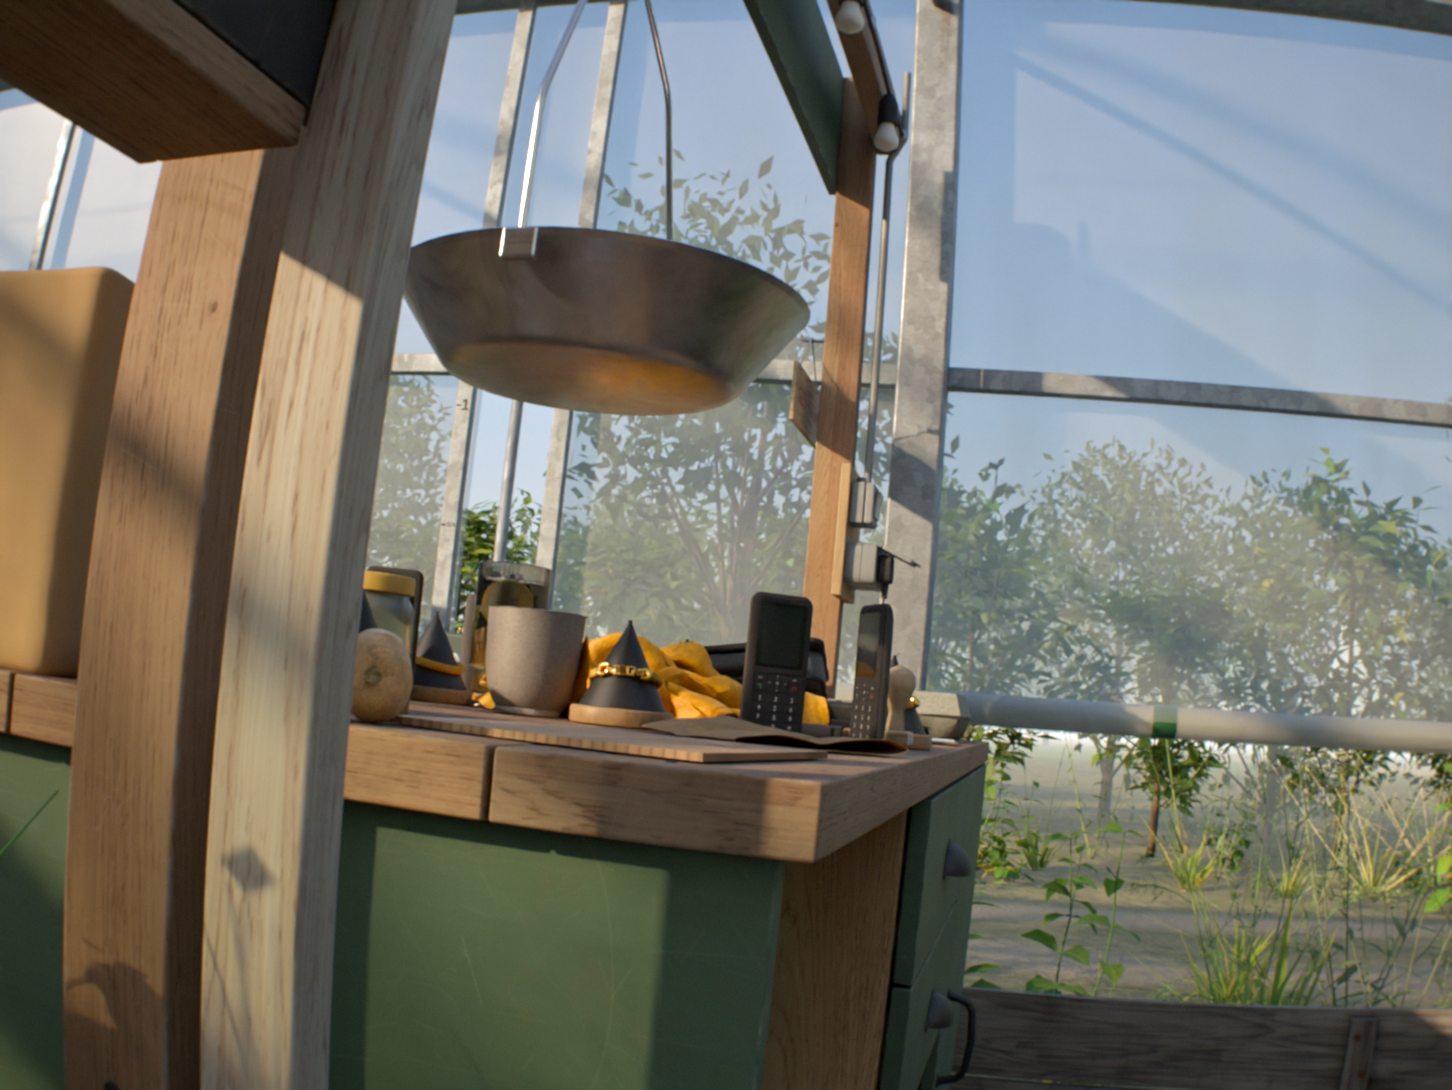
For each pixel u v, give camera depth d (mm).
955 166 2711
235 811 468
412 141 501
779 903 582
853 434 2451
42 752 674
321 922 473
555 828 574
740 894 575
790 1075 1133
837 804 592
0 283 713
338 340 481
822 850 560
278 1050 453
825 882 1148
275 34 469
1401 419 2485
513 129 3035
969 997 2574
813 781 552
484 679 1369
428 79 507
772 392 6867
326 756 474
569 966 589
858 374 2464
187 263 606
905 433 2662
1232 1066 2426
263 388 486
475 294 839
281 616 472
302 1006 458
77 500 699
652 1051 575
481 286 833
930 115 2731
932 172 2715
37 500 691
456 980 601
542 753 580
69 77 425
